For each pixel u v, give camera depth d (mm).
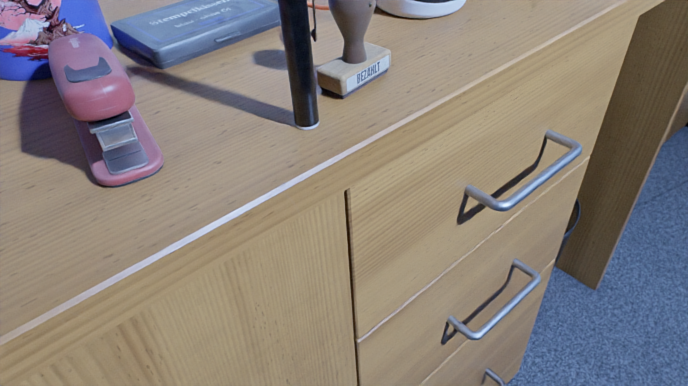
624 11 447
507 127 447
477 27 405
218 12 405
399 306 474
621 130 1011
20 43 341
